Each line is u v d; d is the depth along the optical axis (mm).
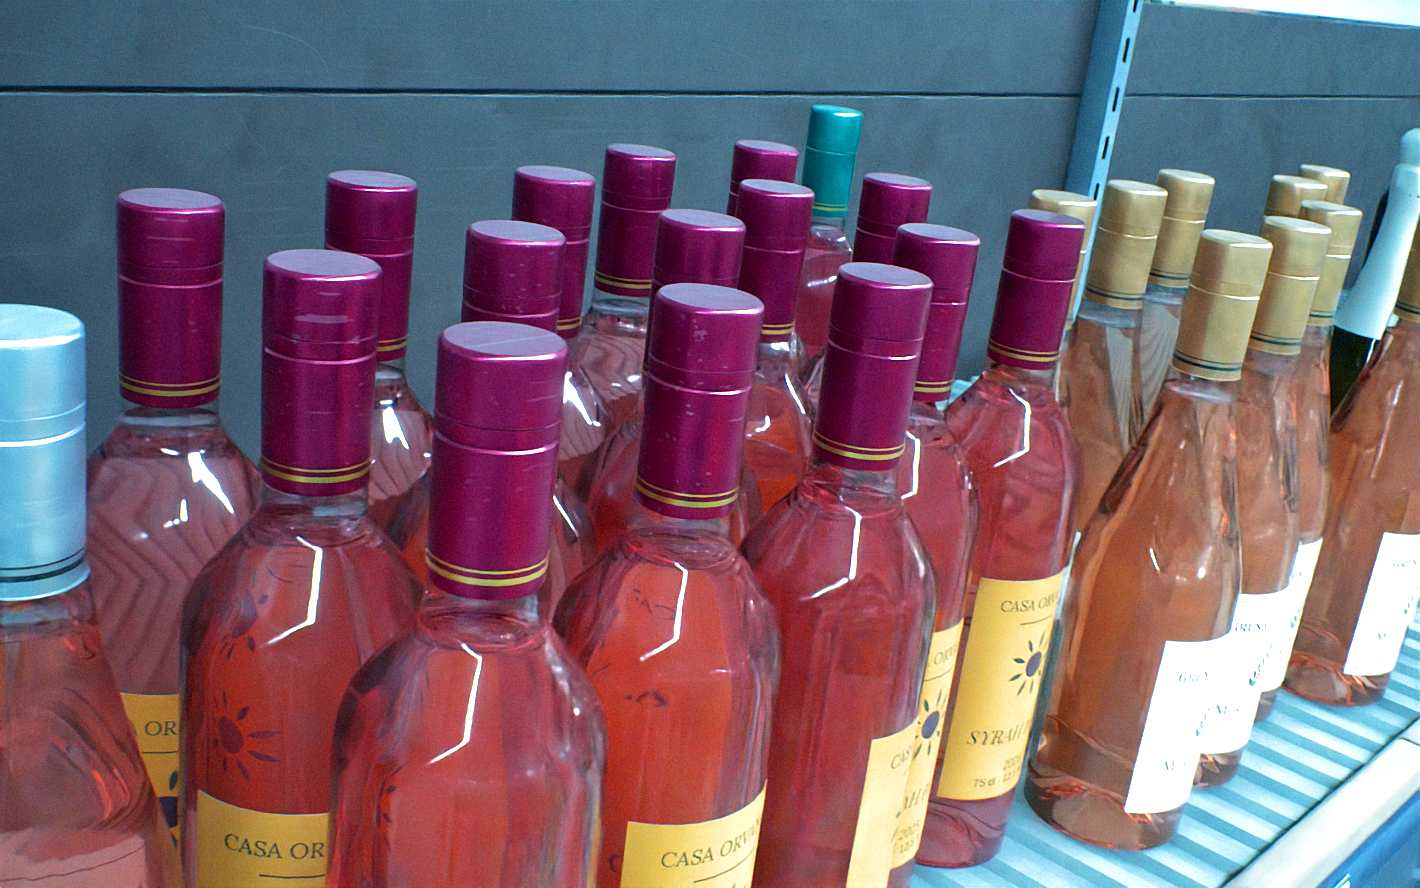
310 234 955
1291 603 869
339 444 425
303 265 413
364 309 416
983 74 1451
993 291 1592
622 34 1095
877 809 533
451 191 1026
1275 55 1920
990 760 697
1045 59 1524
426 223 1019
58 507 355
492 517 371
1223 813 798
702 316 425
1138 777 734
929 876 716
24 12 785
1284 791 833
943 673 619
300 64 912
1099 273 813
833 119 913
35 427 344
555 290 490
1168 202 872
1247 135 1933
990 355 664
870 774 524
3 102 792
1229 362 691
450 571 378
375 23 941
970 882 710
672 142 1168
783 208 622
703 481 442
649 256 684
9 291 825
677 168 1181
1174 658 713
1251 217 2024
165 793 501
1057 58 1540
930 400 590
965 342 1583
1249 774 846
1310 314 832
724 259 541
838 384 500
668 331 430
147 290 465
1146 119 1721
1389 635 919
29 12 787
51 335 343
